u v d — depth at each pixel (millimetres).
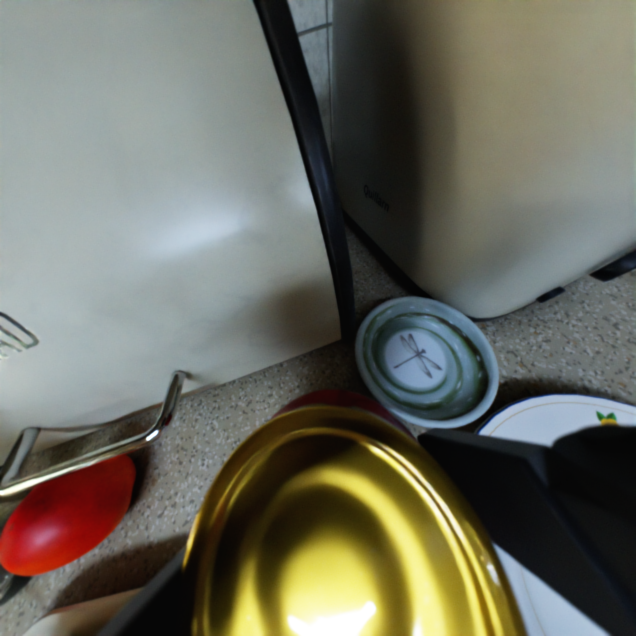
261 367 141
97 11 54
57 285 69
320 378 143
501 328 137
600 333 123
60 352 82
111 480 107
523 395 115
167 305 82
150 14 54
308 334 121
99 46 54
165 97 57
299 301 98
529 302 114
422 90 83
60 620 88
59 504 89
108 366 93
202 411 145
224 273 80
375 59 98
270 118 61
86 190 60
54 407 102
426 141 92
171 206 66
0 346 73
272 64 58
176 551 106
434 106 82
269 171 67
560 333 128
